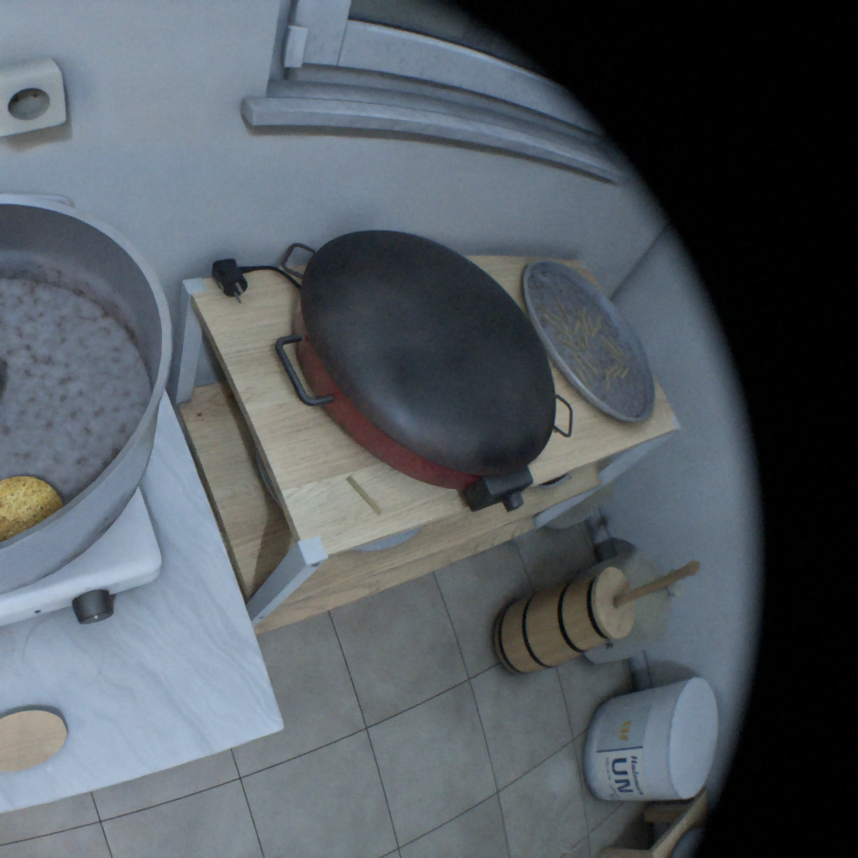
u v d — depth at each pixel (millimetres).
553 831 1187
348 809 1252
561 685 1312
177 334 886
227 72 452
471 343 589
